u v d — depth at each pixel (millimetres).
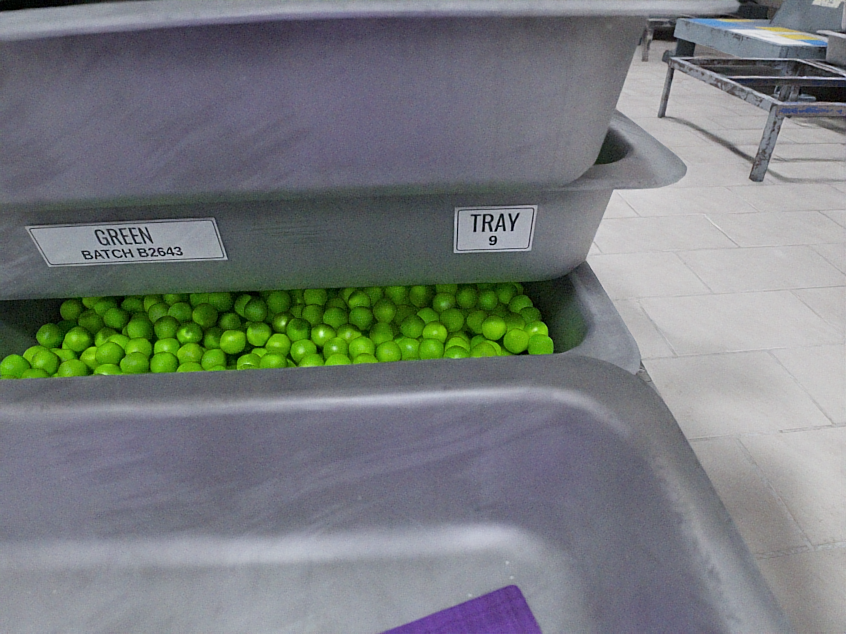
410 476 255
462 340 397
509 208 318
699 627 162
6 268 337
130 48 202
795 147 1503
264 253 336
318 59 208
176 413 232
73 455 240
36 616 242
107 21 171
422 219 322
